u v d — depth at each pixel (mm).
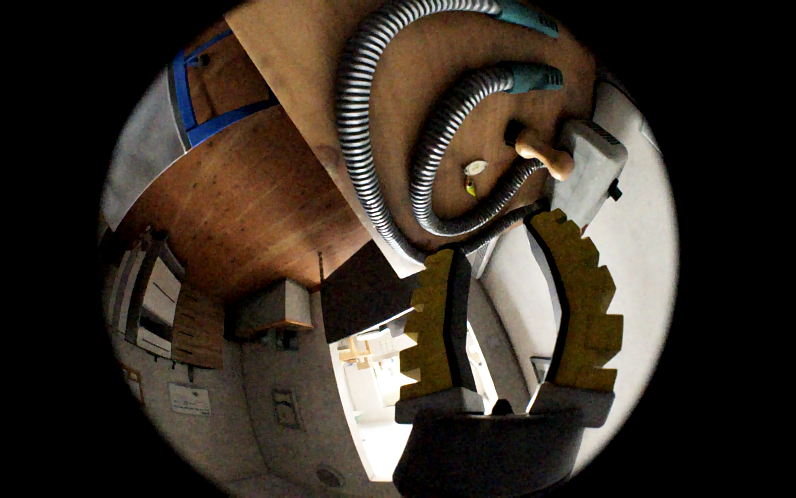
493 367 909
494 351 965
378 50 53
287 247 1169
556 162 89
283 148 633
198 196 578
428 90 94
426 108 108
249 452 630
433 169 137
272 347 1535
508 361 887
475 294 1222
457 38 52
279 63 50
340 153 126
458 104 91
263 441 878
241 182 668
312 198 921
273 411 1115
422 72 80
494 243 754
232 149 514
